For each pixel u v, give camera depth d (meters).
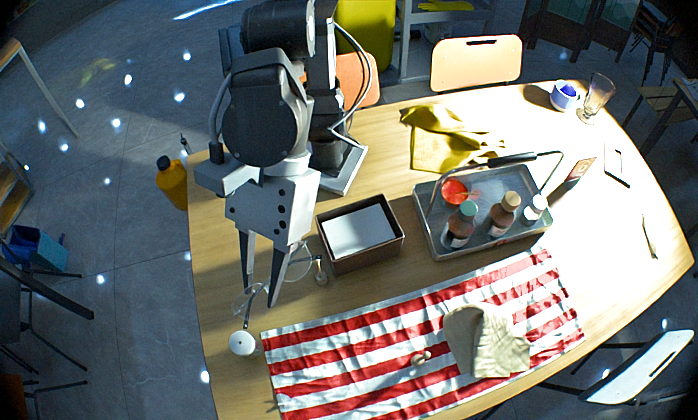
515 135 0.842
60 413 1.088
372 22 1.510
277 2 0.271
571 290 0.633
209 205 0.773
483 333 0.585
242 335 0.558
